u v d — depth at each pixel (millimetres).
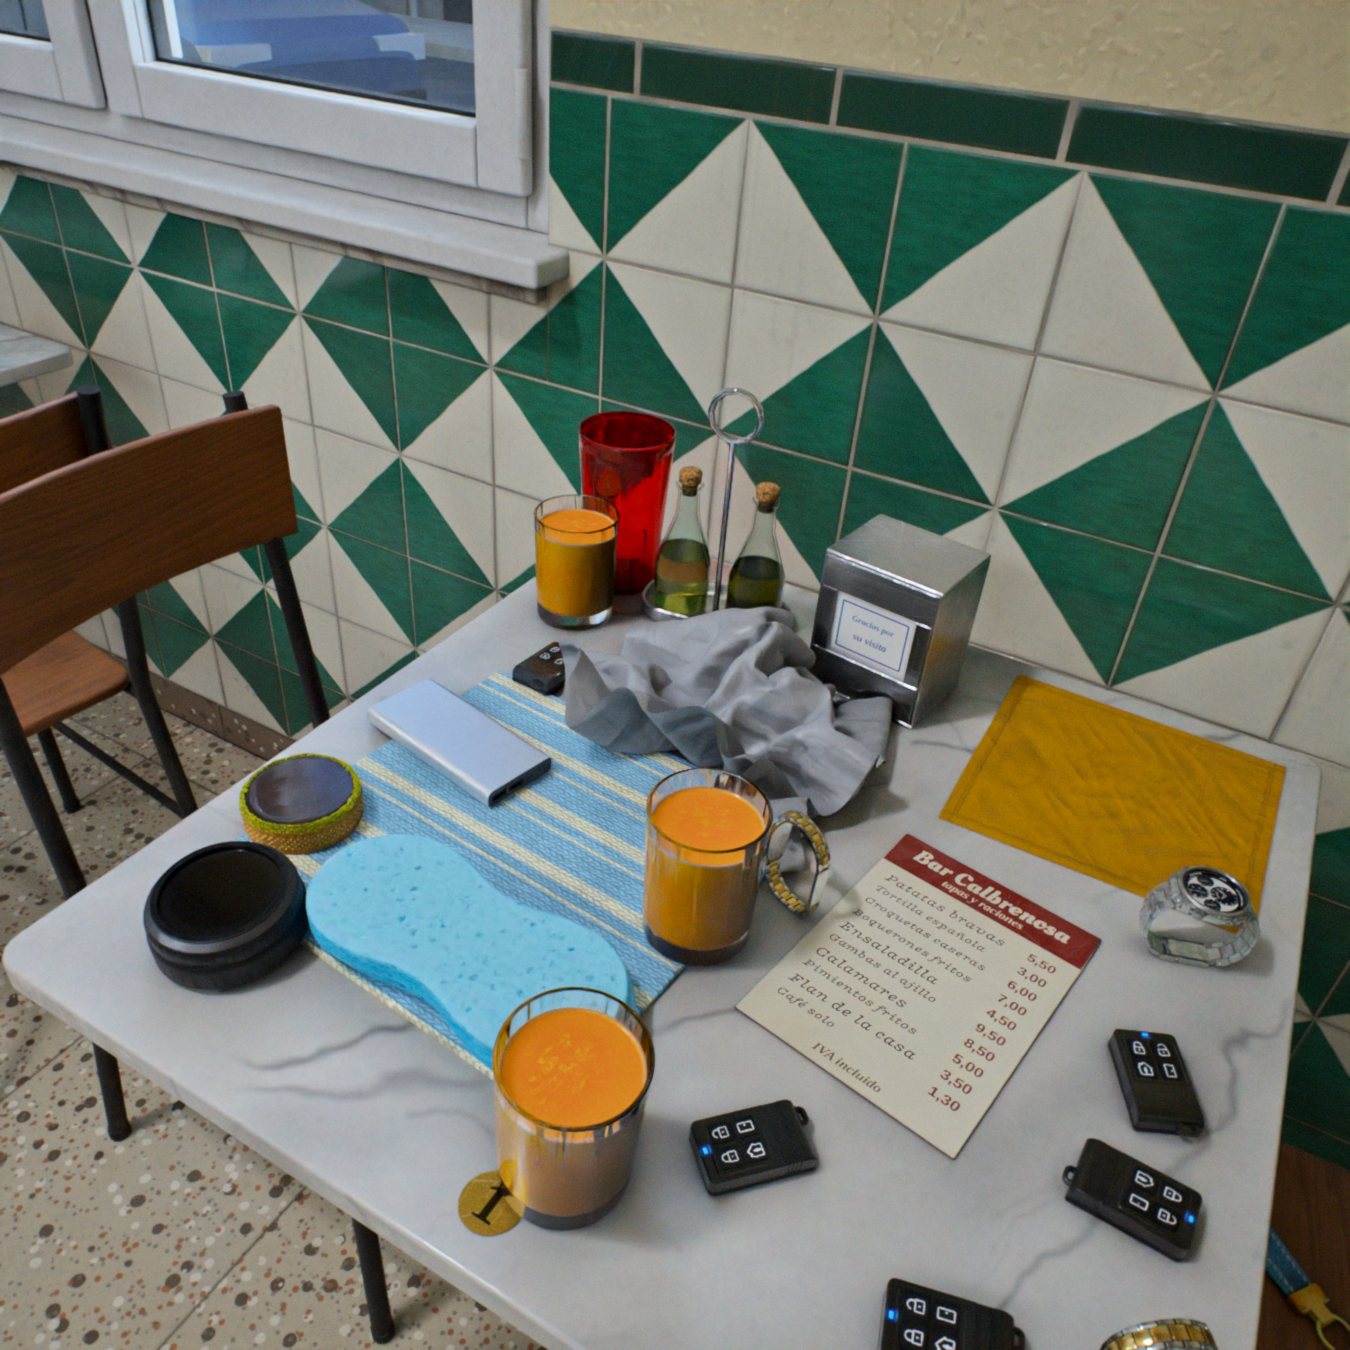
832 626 912
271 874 671
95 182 1374
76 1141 1345
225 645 1836
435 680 918
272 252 1360
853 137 956
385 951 638
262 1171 1330
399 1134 582
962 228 947
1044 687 969
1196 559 982
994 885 761
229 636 1817
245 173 1342
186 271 1453
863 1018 661
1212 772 885
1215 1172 596
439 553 1470
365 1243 1091
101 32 1345
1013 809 831
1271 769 893
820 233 1011
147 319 1540
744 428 1147
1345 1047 1143
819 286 1035
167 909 648
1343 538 915
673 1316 516
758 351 1098
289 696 1813
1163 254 881
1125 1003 687
